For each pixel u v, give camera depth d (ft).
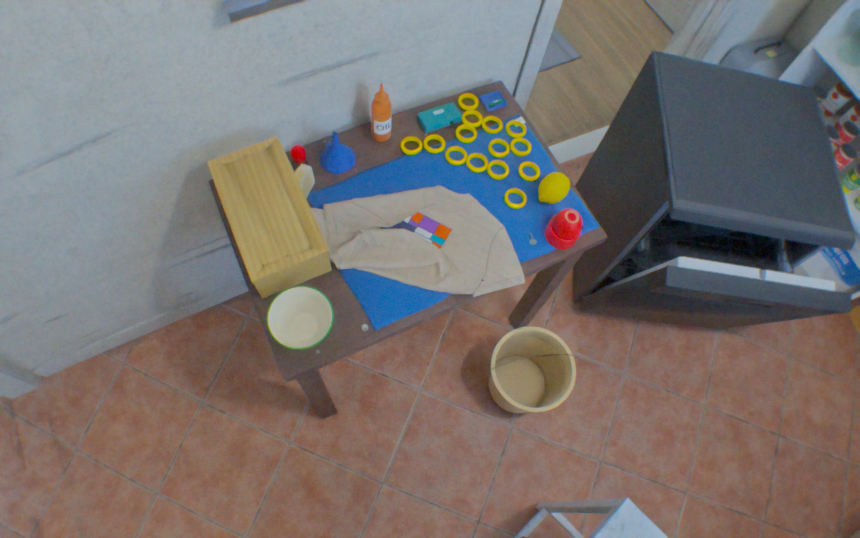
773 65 6.767
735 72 5.198
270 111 4.304
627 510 3.804
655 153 4.937
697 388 6.798
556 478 6.252
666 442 6.502
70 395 6.134
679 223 7.186
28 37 2.741
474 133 4.882
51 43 2.848
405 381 6.558
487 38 4.705
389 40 4.206
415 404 6.463
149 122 3.774
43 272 4.589
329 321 4.002
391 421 6.365
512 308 7.020
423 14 4.110
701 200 4.523
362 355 6.637
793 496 6.333
